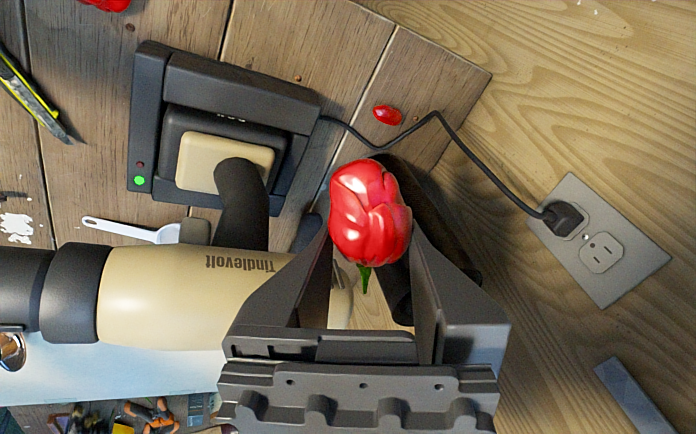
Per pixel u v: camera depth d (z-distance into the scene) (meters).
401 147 0.435
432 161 0.468
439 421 0.083
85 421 0.628
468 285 0.113
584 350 0.268
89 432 0.618
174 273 0.161
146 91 0.264
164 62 0.254
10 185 0.317
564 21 0.322
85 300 0.142
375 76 0.357
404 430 0.082
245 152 0.286
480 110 0.416
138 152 0.297
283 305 0.109
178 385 0.593
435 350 0.111
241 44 0.297
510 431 0.314
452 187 0.445
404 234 0.145
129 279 0.152
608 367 0.242
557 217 0.272
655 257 0.229
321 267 0.143
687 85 0.226
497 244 0.368
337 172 0.144
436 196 0.471
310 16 0.296
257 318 0.103
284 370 0.084
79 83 0.277
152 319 0.154
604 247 0.260
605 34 0.284
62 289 0.139
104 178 0.345
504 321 0.095
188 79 0.259
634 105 0.258
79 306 0.141
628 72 0.264
